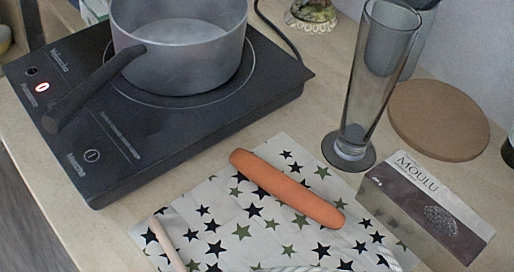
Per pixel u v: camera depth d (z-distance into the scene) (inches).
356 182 25.06
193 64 23.12
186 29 28.13
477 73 30.03
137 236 21.67
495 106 29.98
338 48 32.47
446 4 29.53
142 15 27.54
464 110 29.13
